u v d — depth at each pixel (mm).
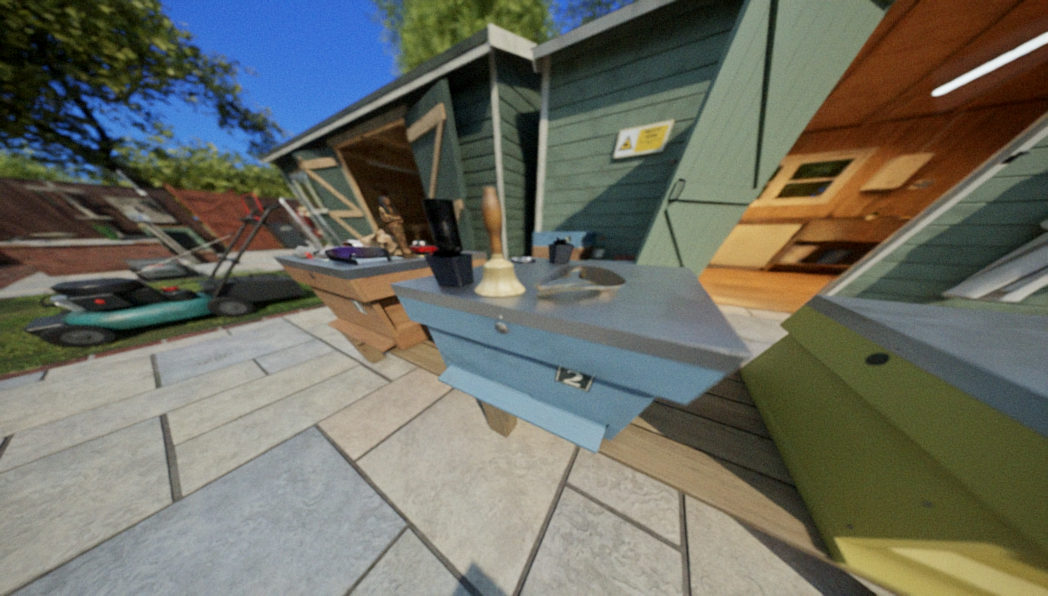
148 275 2555
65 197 3847
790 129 1059
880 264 1255
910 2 1457
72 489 519
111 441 637
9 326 1388
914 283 1240
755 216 3143
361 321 689
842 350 324
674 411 446
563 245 520
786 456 349
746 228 2928
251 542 431
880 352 278
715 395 492
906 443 234
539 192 1923
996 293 1074
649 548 423
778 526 274
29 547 425
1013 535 162
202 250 3853
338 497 504
